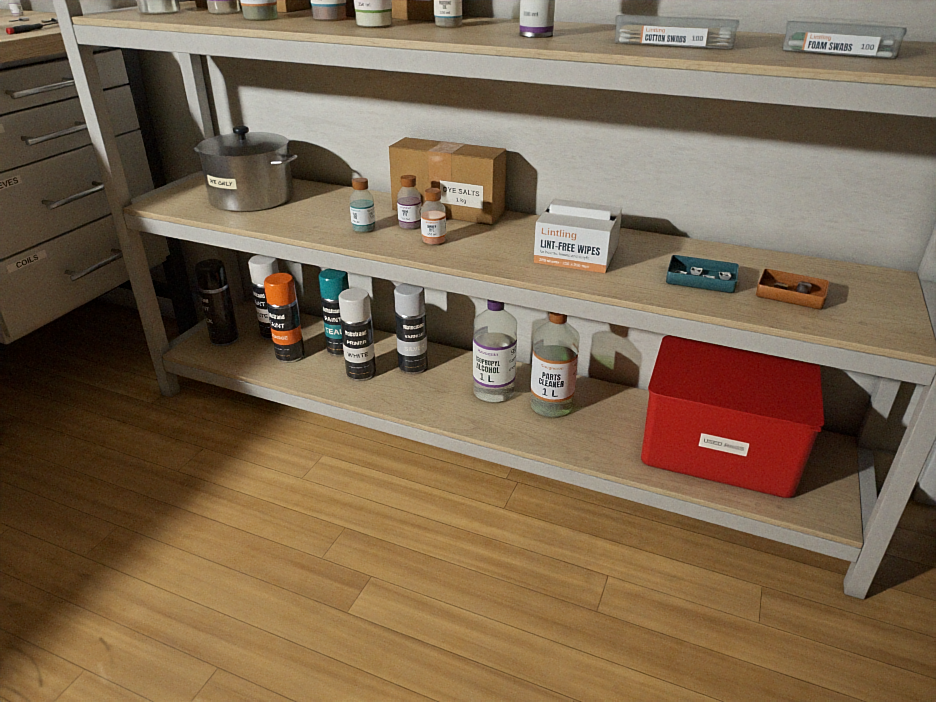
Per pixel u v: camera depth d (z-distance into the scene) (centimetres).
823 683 108.1
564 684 107.8
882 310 109.3
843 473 130.9
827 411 141.1
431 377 157.5
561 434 140.4
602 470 131.4
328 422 163.1
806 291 112.6
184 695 106.2
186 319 191.9
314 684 107.7
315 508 139.5
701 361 131.9
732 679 108.6
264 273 161.7
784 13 111.5
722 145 124.6
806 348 103.8
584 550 130.5
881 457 140.5
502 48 100.1
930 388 99.5
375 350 167.2
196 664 110.5
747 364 131.0
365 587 123.2
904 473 107.1
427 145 139.2
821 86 87.0
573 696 106.2
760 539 132.9
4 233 139.8
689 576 125.5
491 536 133.4
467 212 139.2
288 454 153.4
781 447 119.8
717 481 128.3
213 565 127.3
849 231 123.3
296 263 177.1
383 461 151.6
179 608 119.4
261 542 132.0
